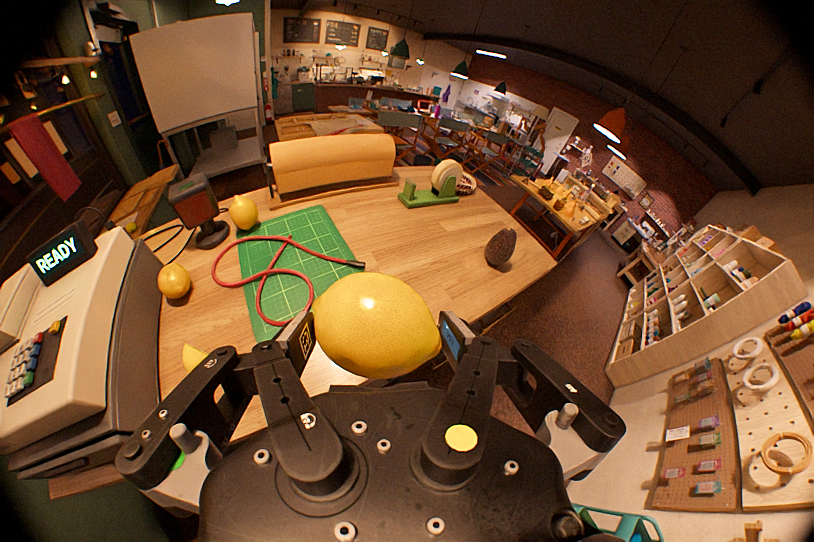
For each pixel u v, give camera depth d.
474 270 0.450
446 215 0.548
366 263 0.390
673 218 2.681
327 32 2.684
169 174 0.787
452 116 2.843
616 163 3.416
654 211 3.068
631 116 2.451
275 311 0.290
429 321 0.109
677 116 1.037
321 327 0.097
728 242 0.712
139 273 0.171
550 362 0.069
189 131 1.485
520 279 0.477
